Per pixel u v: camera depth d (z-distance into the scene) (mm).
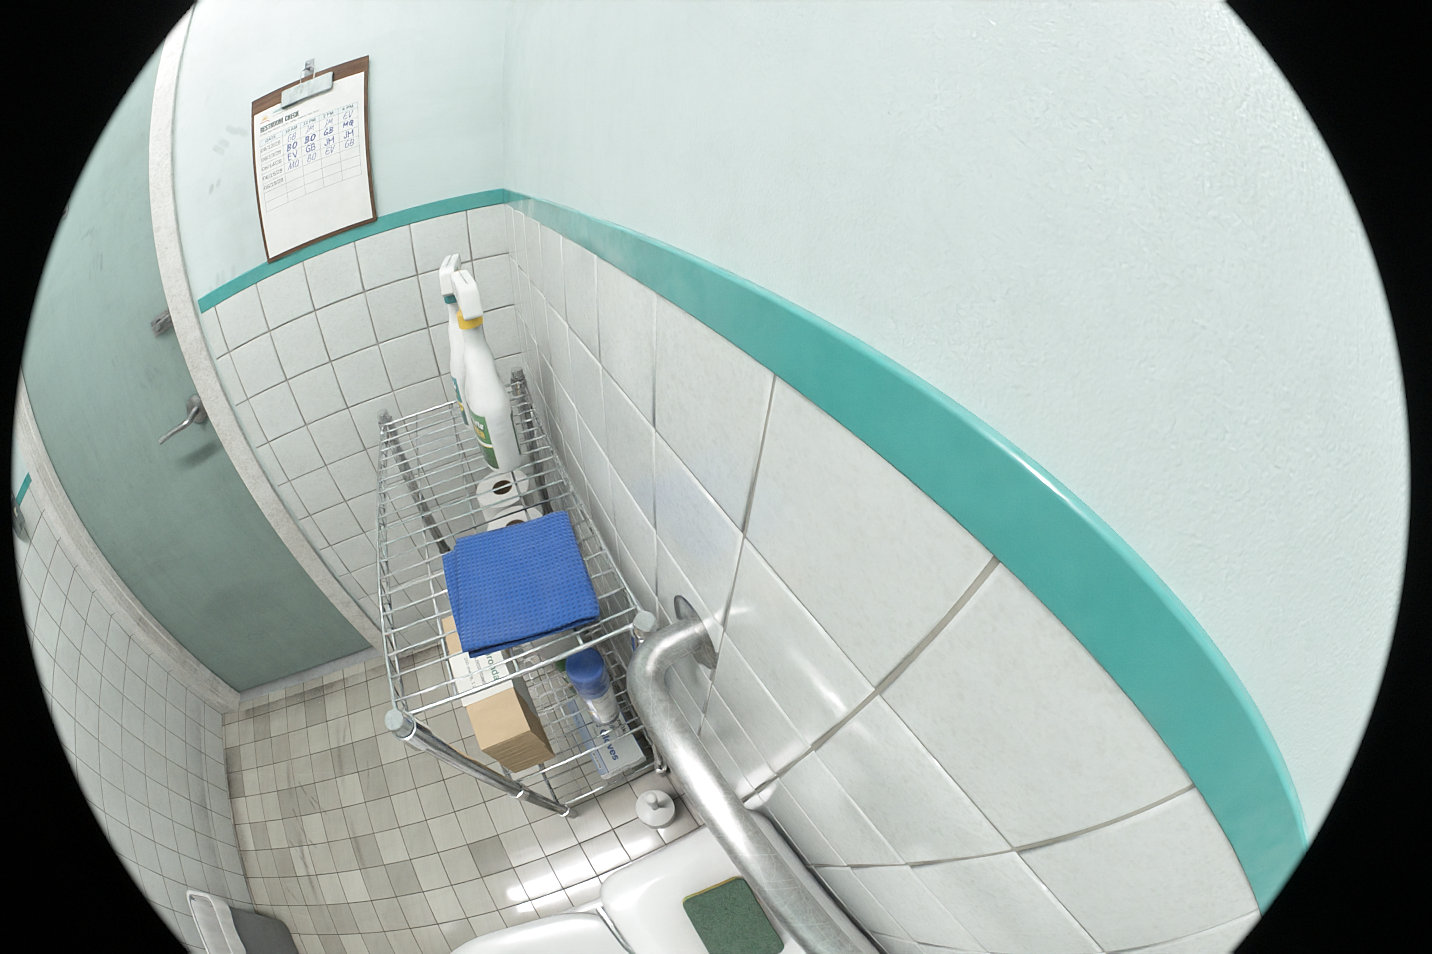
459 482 936
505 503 763
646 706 307
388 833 702
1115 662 73
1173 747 52
